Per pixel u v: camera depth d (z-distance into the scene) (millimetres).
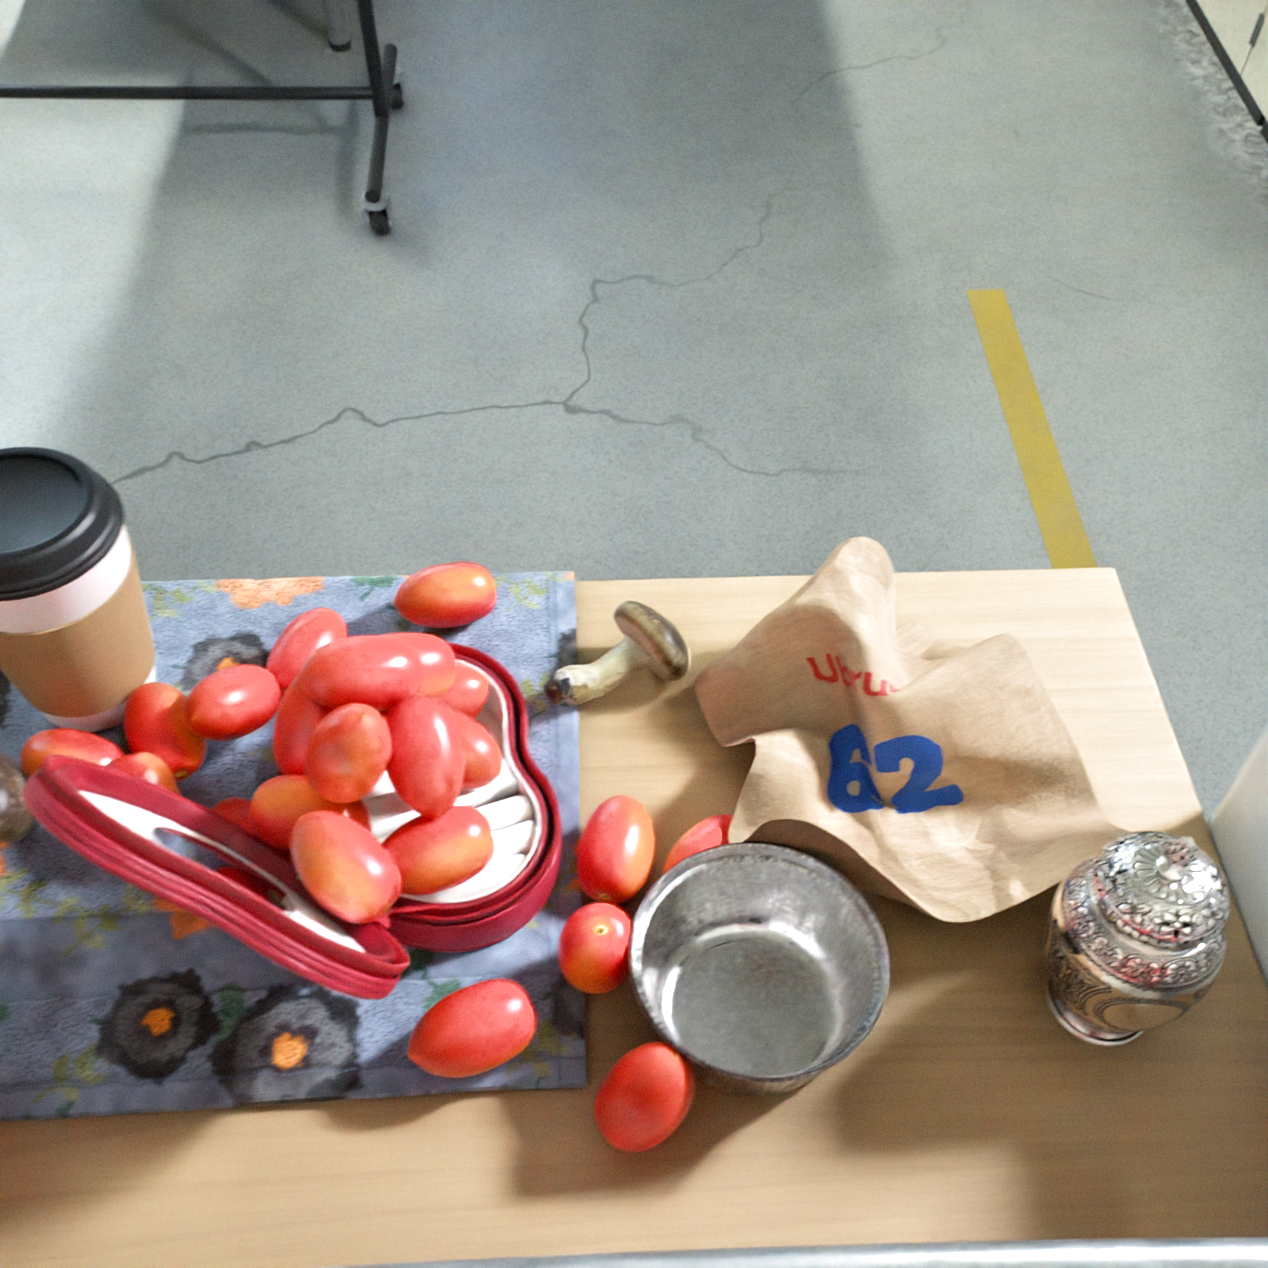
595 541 1927
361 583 607
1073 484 2002
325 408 2100
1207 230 2392
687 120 2616
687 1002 489
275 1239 440
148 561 1899
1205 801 1661
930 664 564
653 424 2081
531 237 2380
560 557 1907
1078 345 2200
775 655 546
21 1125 463
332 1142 459
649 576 1885
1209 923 420
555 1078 467
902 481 2005
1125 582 1882
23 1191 450
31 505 489
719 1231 442
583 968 458
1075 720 568
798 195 2462
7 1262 437
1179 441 2059
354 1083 466
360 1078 467
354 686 472
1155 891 421
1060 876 478
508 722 529
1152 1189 451
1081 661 588
